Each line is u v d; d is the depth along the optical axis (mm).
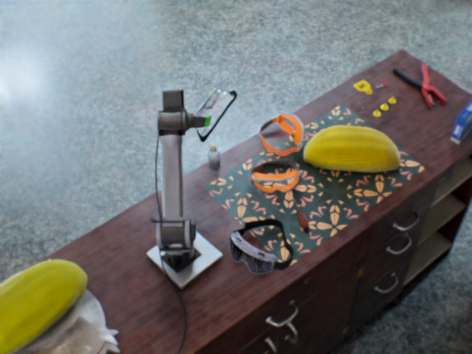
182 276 1954
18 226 3235
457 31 4276
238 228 2092
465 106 2462
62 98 3851
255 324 1981
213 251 2012
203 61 4062
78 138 3633
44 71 4016
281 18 4357
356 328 2747
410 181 2217
